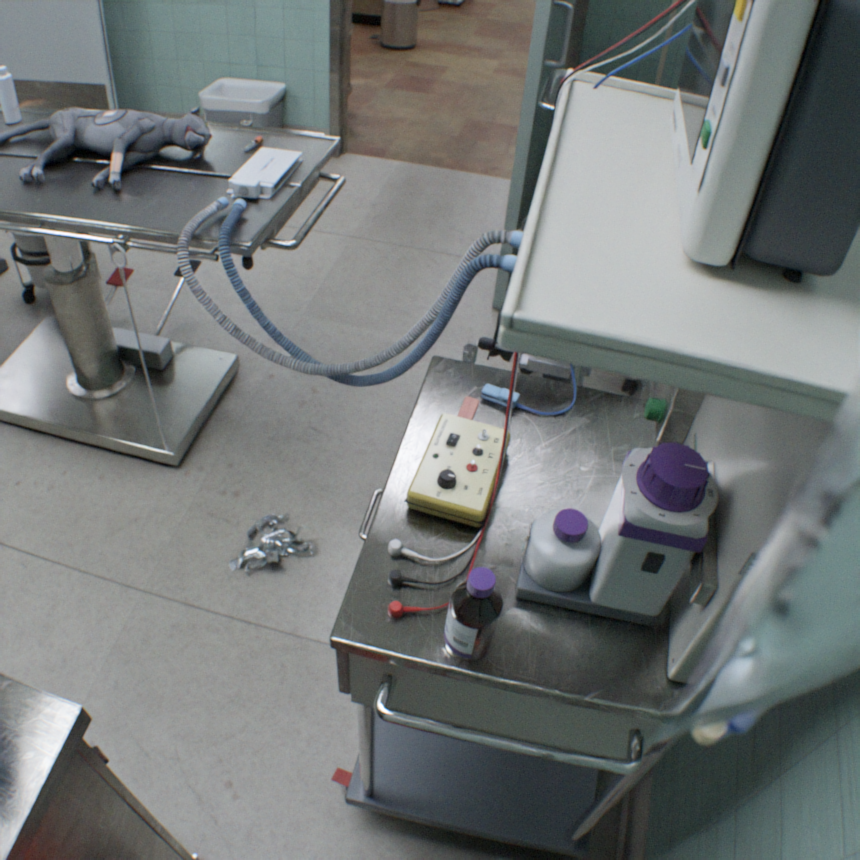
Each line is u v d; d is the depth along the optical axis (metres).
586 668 0.866
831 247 0.525
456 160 3.704
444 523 1.007
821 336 0.520
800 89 0.453
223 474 2.146
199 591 1.865
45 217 1.503
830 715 0.785
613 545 0.815
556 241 0.578
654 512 0.765
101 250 2.943
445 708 0.960
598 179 0.666
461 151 3.789
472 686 0.894
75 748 0.735
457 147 3.822
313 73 3.346
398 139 3.847
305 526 2.038
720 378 0.477
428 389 1.191
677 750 1.335
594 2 2.827
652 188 0.664
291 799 1.512
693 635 0.791
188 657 1.731
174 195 1.594
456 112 4.184
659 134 0.766
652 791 1.414
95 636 1.742
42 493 2.039
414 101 4.269
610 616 0.912
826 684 0.818
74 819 0.753
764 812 0.879
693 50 0.640
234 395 2.380
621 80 0.854
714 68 0.517
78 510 2.009
